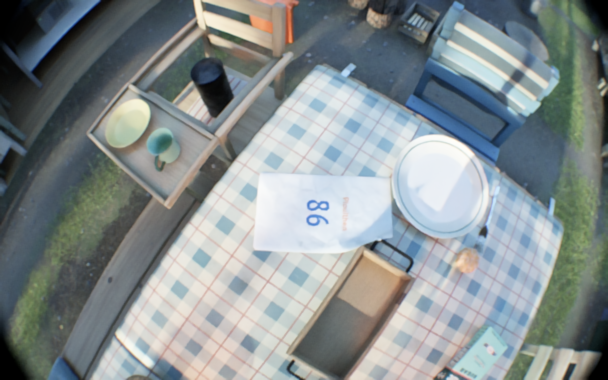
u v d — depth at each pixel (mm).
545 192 1464
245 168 716
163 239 955
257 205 686
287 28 1660
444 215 671
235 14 1904
